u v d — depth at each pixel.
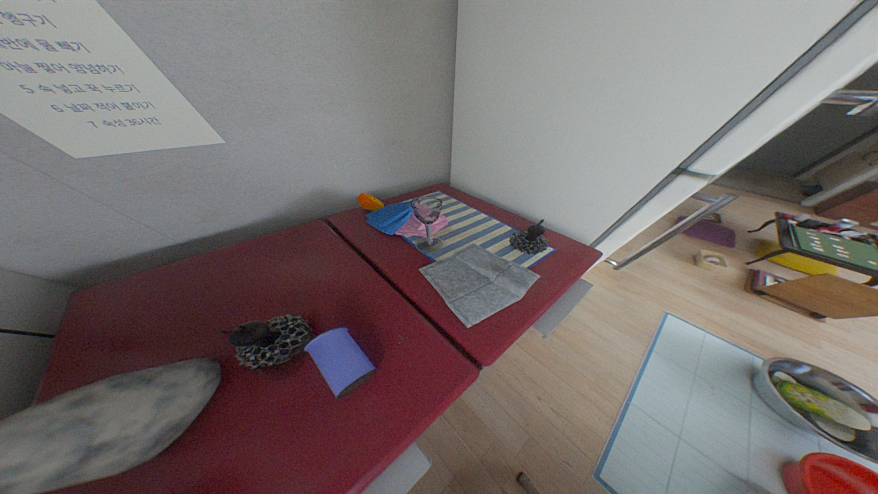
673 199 0.421
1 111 0.277
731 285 1.571
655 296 1.468
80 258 0.415
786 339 1.253
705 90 0.316
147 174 0.393
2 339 0.308
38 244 0.372
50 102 0.293
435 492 0.755
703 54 0.298
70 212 0.369
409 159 0.734
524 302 0.384
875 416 0.894
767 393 0.966
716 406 0.981
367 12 0.421
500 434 0.882
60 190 0.347
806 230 1.699
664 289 1.520
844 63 0.241
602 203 0.518
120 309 0.348
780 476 0.812
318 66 0.432
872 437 0.864
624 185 0.463
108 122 0.331
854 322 1.359
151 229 0.450
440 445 0.850
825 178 2.896
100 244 0.419
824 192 2.520
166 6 0.296
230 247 0.472
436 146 0.768
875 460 0.761
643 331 1.262
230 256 0.450
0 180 0.310
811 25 0.240
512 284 0.377
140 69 0.316
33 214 0.348
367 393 0.269
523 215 0.722
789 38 0.252
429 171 0.834
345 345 0.273
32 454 0.151
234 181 0.479
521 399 0.979
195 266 0.425
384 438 0.237
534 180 0.609
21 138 0.298
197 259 0.440
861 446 0.846
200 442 0.230
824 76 0.253
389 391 0.272
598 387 1.027
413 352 0.310
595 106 0.414
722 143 0.336
